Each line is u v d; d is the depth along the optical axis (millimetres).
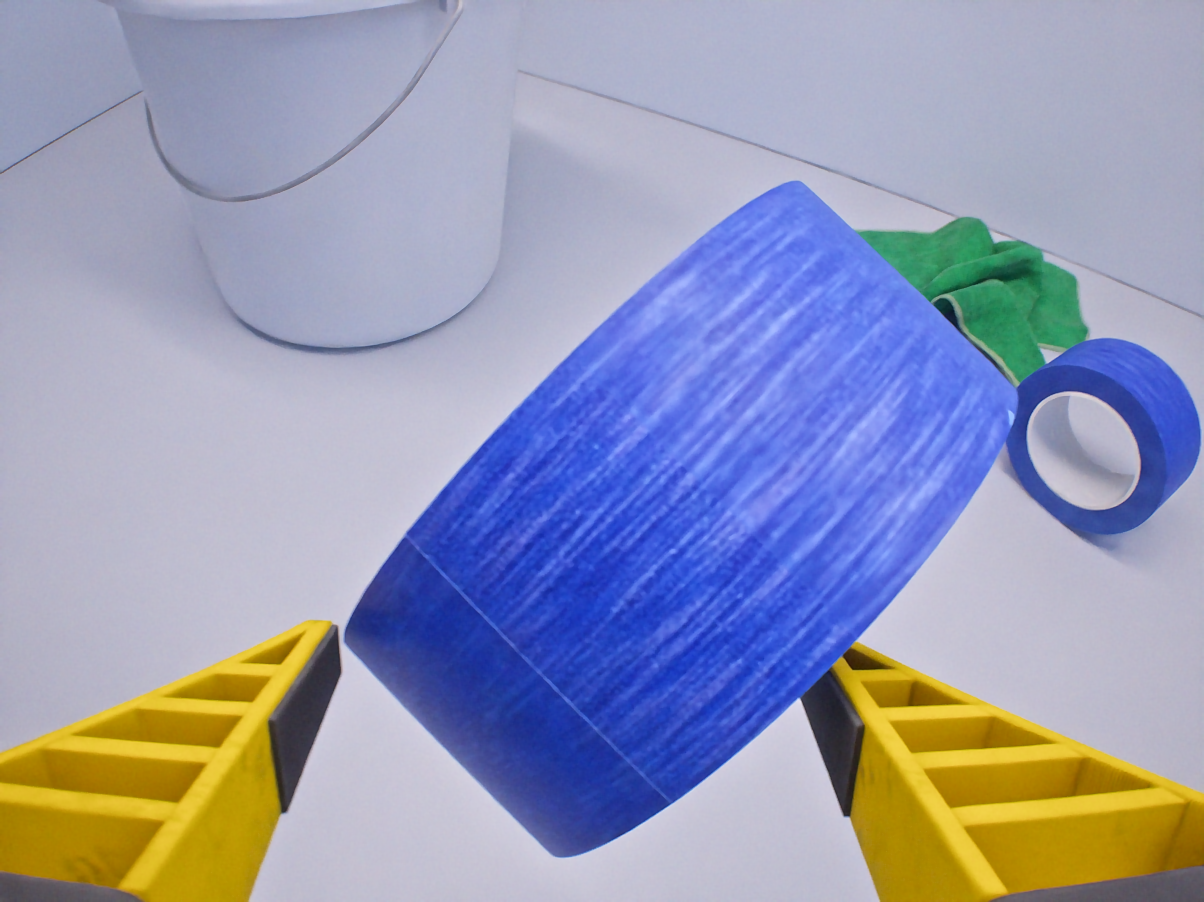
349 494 551
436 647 122
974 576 541
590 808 120
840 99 799
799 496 109
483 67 518
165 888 73
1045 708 481
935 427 117
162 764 92
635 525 109
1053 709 481
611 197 790
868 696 113
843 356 117
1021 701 483
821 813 436
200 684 112
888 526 110
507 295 689
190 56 448
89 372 607
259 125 478
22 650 459
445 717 130
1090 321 726
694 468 109
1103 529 544
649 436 110
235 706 105
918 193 822
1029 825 84
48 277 675
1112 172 713
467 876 405
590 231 753
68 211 738
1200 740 469
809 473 110
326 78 459
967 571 543
